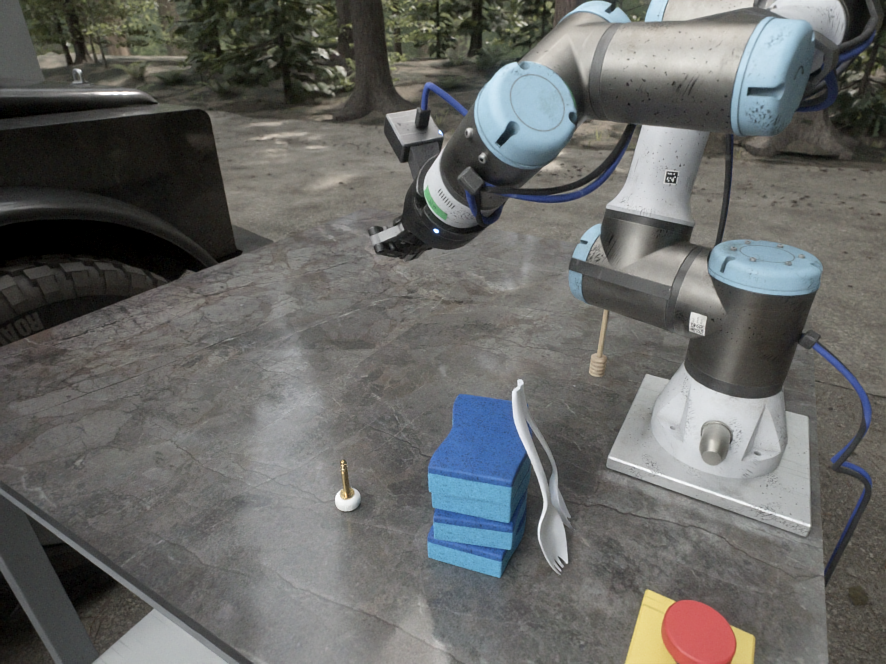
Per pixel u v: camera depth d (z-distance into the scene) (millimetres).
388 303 897
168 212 1385
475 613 411
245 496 516
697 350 514
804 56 301
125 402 651
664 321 524
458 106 463
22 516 794
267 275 1004
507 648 387
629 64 338
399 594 425
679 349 763
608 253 545
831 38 404
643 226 520
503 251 1120
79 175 1187
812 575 440
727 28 307
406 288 952
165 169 1351
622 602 419
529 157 330
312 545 466
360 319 845
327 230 1244
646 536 475
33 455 567
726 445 484
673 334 802
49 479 536
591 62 354
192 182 1422
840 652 1204
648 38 332
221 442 586
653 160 520
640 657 328
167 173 1358
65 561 1216
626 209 528
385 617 408
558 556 456
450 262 1064
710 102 315
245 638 393
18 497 528
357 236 1206
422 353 753
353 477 539
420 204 451
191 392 669
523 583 433
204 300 907
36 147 1106
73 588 1243
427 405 646
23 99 1237
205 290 944
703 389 514
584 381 691
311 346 770
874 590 1340
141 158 1293
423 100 470
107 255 1548
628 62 338
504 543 426
